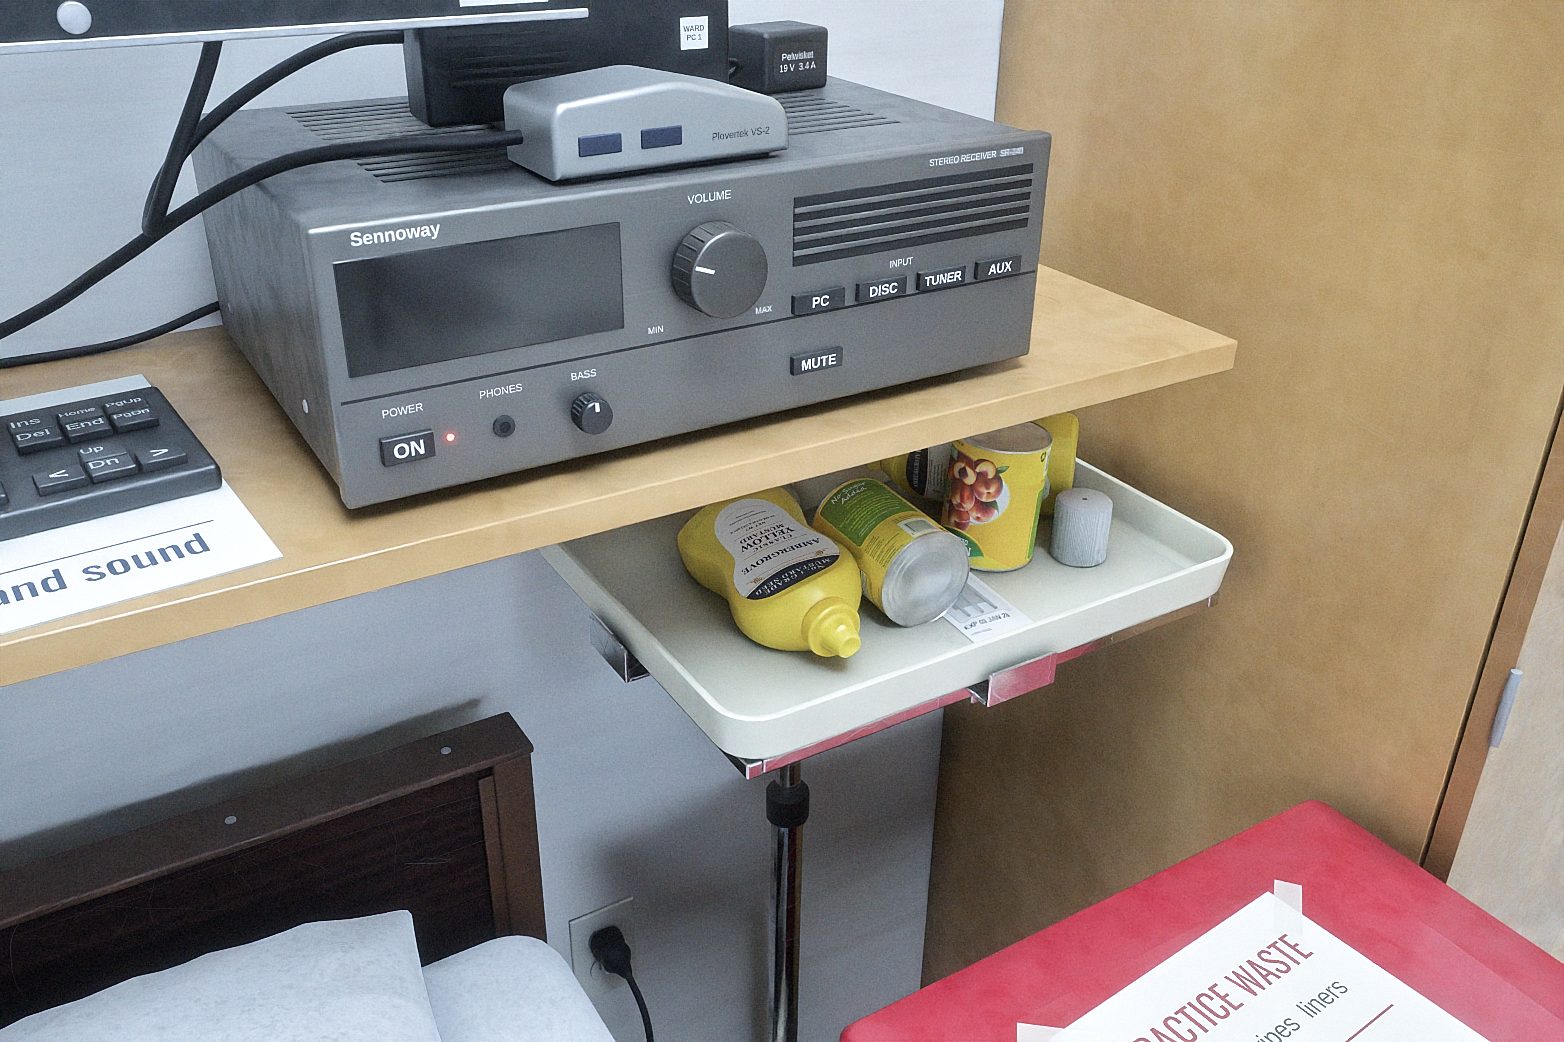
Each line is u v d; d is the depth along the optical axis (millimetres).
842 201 735
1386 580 957
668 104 686
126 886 917
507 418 680
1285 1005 838
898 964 1651
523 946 1037
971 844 1511
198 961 889
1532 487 849
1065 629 941
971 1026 824
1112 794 1276
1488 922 913
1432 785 964
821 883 1510
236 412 789
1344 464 965
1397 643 962
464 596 1114
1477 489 881
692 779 1338
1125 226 1093
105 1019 821
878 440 783
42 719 970
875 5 1092
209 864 954
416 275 626
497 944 1039
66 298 727
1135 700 1217
